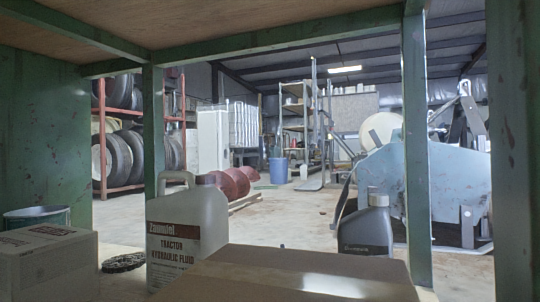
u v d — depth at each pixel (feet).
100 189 10.322
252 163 22.981
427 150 2.136
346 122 22.133
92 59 3.382
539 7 0.399
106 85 20.111
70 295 1.940
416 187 2.164
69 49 3.042
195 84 31.463
